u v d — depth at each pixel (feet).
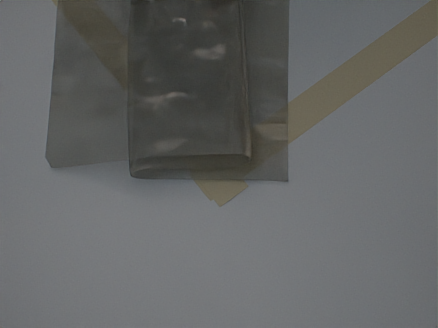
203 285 1.414
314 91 1.523
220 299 1.405
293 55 1.549
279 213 1.451
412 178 1.464
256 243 1.435
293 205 1.455
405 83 1.524
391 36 1.555
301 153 1.486
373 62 1.539
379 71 1.533
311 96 1.520
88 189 1.475
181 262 1.428
